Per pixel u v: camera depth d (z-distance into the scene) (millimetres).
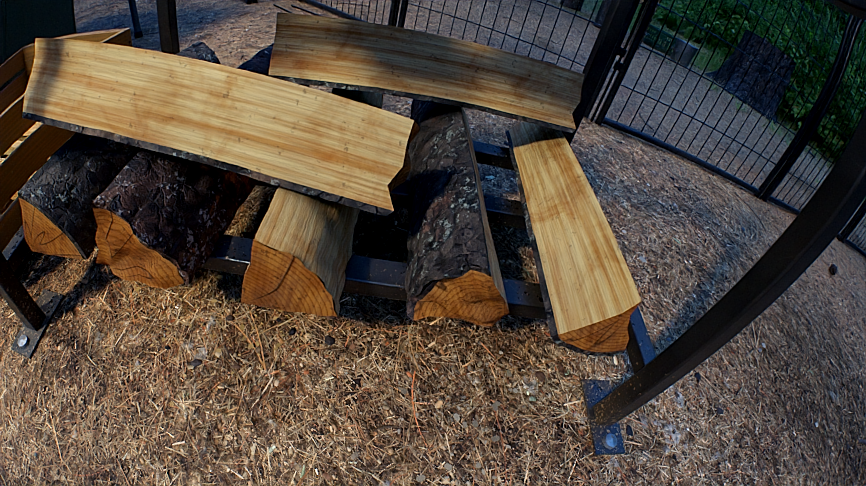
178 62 219
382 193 272
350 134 252
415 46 369
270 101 236
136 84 221
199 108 234
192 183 284
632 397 322
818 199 160
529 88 401
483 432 348
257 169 256
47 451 226
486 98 400
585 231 335
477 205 298
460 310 297
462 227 289
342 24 353
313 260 256
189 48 440
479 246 268
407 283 320
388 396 356
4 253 247
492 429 351
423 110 464
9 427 218
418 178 388
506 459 332
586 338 293
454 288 283
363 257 340
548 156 434
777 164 884
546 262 343
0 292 245
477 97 398
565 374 410
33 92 206
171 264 260
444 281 280
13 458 199
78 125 226
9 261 248
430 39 368
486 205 429
